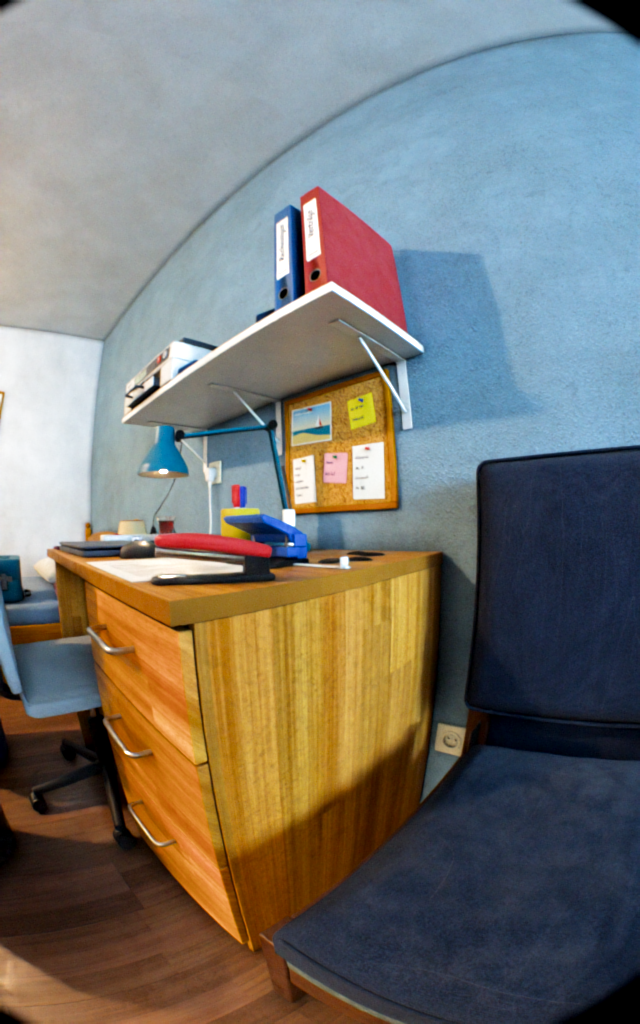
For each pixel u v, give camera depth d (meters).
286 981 0.182
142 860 0.537
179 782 0.355
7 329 2.167
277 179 1.152
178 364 0.950
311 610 0.448
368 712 0.531
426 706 0.685
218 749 0.338
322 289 0.546
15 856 0.396
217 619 0.354
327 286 0.538
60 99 0.532
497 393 0.648
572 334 0.517
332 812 0.464
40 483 2.464
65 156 0.869
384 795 0.575
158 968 0.224
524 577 0.502
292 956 0.161
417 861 0.252
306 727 0.432
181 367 0.918
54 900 0.316
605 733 0.413
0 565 1.370
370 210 0.840
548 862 0.186
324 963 0.137
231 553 0.435
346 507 0.912
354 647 0.507
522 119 0.435
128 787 0.556
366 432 0.874
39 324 2.290
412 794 0.666
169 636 0.338
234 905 0.311
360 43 0.487
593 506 0.430
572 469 0.461
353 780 0.503
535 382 0.587
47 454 2.507
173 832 0.404
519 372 0.609
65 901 0.327
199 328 1.502
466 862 0.231
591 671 0.395
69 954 0.183
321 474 0.977
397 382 0.818
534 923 0.112
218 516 1.338
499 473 0.557
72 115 0.648
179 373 0.913
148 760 0.429
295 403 1.048
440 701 0.719
